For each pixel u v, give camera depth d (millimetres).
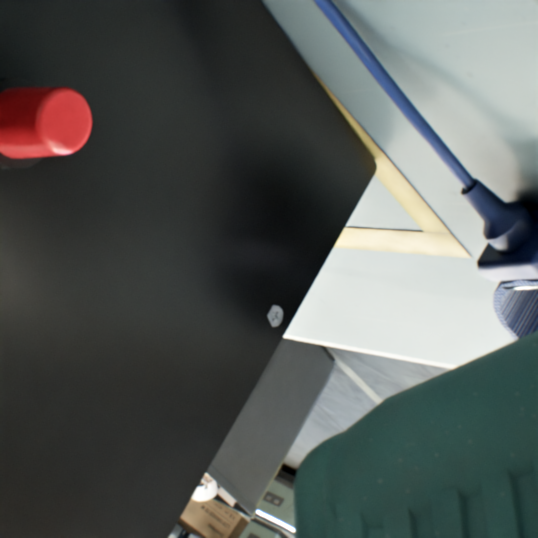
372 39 283
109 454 269
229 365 296
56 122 227
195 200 284
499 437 98
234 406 299
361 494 105
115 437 270
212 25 283
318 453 116
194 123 282
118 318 269
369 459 106
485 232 300
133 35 266
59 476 259
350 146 325
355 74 302
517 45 251
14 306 247
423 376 2895
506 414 98
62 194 254
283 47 302
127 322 271
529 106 268
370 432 108
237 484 2965
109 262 266
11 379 248
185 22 277
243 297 298
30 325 251
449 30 261
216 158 288
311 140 313
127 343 271
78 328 260
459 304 388
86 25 256
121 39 263
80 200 258
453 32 261
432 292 392
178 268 281
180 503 287
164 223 277
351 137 325
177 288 281
